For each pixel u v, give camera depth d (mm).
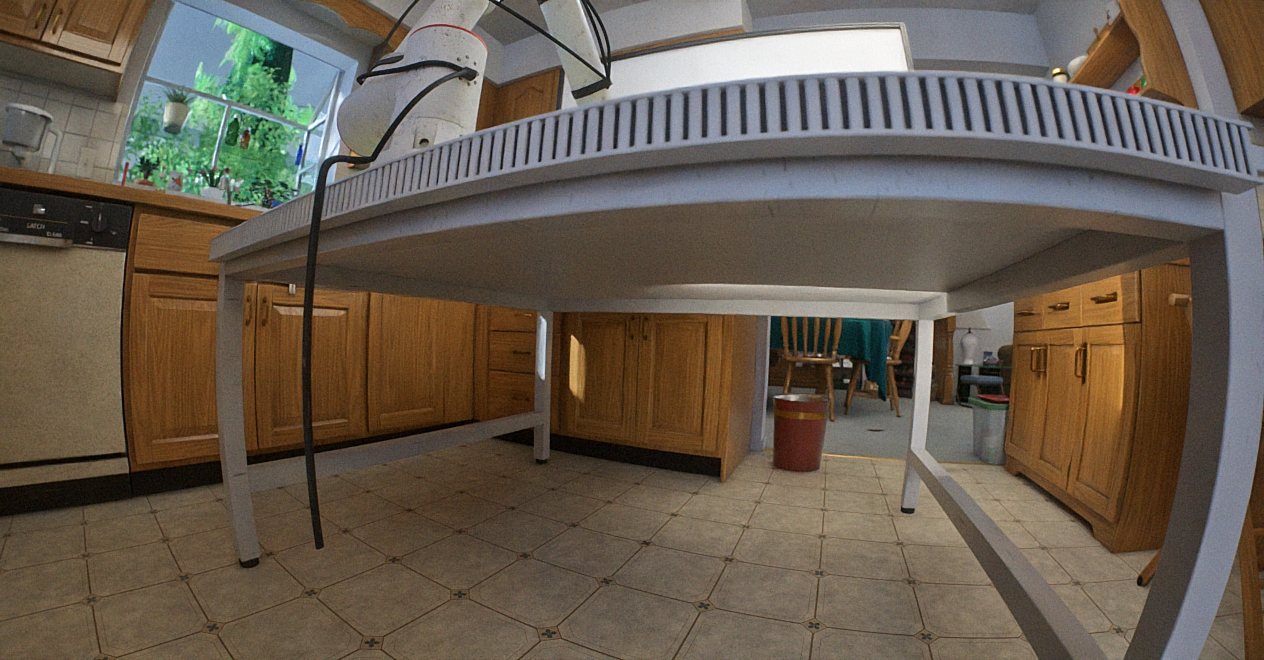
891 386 3272
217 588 586
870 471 1784
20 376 440
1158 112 141
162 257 843
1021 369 1543
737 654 665
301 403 1325
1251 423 130
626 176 325
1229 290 143
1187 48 551
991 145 201
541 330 1823
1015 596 439
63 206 525
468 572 898
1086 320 1019
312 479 377
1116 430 816
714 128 259
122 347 753
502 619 739
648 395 1774
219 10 1169
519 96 2457
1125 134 155
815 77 233
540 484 1564
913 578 868
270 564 739
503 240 681
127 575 479
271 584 670
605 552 1065
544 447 1827
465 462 1752
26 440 444
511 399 2058
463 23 639
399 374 1743
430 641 636
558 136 303
